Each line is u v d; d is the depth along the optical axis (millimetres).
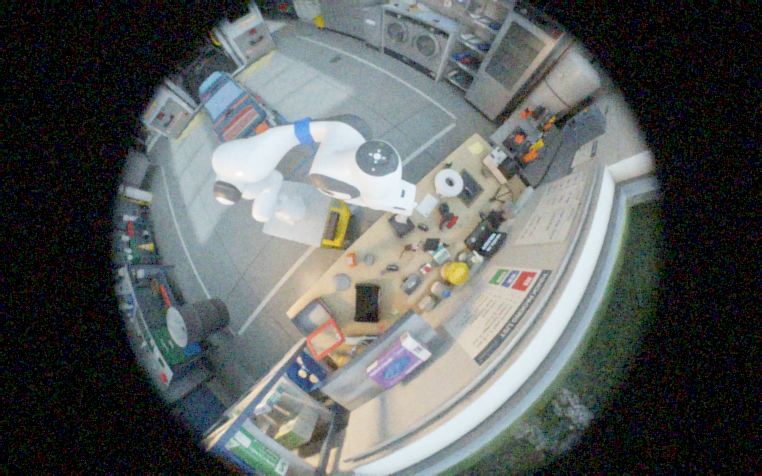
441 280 1003
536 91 1201
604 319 1964
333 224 1536
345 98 1980
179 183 1777
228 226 1791
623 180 374
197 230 1756
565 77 778
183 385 950
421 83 2056
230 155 276
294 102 1951
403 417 423
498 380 339
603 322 1974
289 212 913
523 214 925
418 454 309
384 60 2077
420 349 586
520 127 1057
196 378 1197
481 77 1500
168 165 1780
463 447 282
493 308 584
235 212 1809
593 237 384
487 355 426
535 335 355
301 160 1890
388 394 592
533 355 346
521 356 345
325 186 304
